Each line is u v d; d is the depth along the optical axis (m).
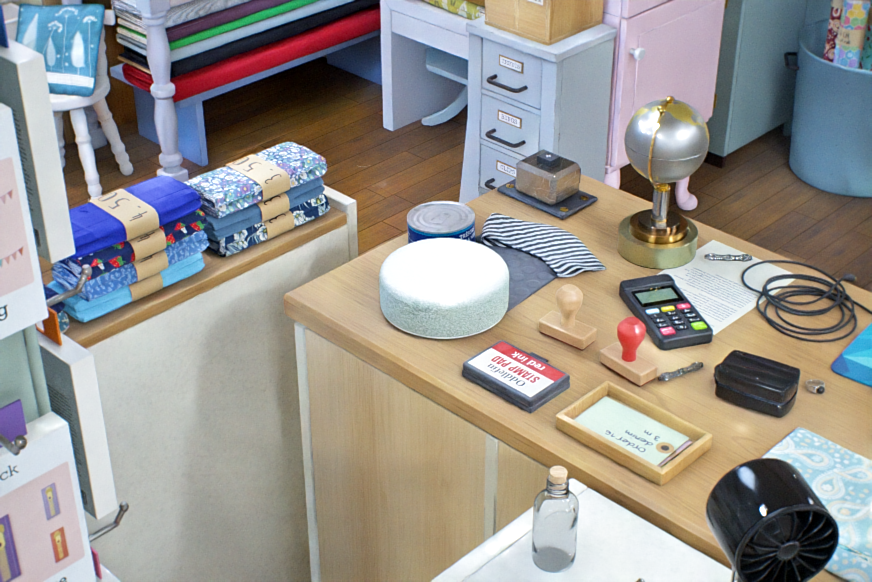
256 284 1.800
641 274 1.681
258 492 1.962
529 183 1.822
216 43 3.706
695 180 3.785
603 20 3.111
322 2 3.936
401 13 3.832
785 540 0.997
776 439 1.408
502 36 3.034
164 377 1.742
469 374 1.492
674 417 1.410
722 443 1.402
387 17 3.874
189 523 1.880
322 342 1.627
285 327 1.873
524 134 3.121
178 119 3.852
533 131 3.097
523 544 1.248
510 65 3.065
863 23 3.529
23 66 0.977
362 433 1.642
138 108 3.982
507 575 1.215
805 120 3.689
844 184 3.685
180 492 1.843
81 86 3.510
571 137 3.111
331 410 1.671
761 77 3.768
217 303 1.761
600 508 1.289
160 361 1.727
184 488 1.846
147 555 1.843
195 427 1.818
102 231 1.618
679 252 1.683
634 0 3.059
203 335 1.764
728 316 1.601
